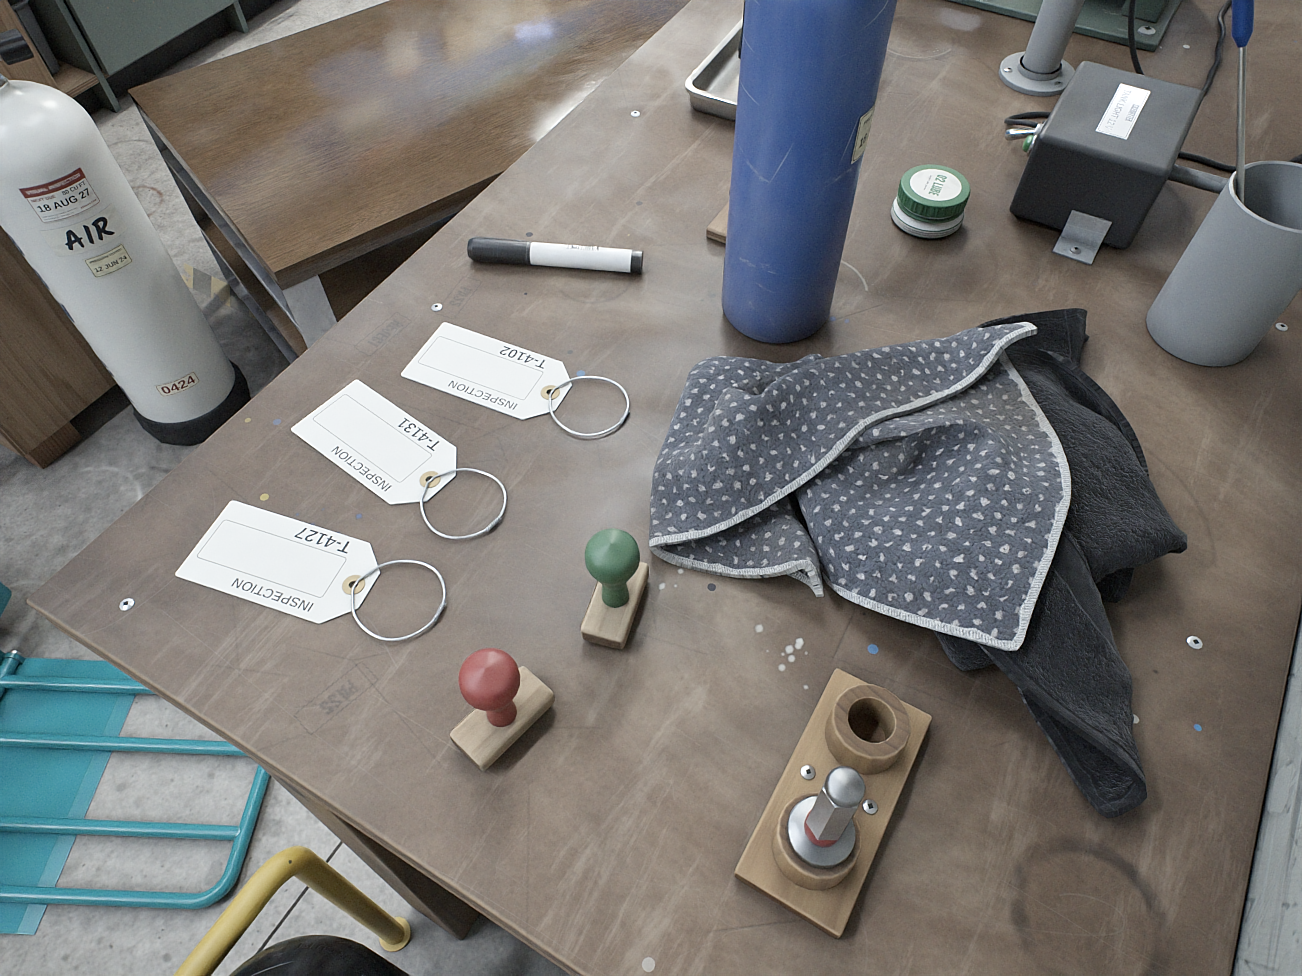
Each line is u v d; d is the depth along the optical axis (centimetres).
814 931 43.3
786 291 61.1
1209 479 58.5
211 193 145.7
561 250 69.2
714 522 54.0
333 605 53.3
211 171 149.0
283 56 168.9
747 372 59.1
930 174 71.9
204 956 81.4
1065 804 46.7
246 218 142.1
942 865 45.0
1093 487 53.3
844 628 52.4
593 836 45.8
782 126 51.5
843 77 48.9
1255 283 58.0
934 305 67.9
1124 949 42.9
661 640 52.0
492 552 55.5
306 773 47.7
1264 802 47.4
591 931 43.3
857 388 55.9
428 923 124.3
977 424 53.2
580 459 59.6
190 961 81.3
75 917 125.3
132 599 53.7
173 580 54.5
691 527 54.1
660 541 53.9
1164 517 52.7
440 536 56.2
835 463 55.2
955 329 66.4
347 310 170.4
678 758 48.1
